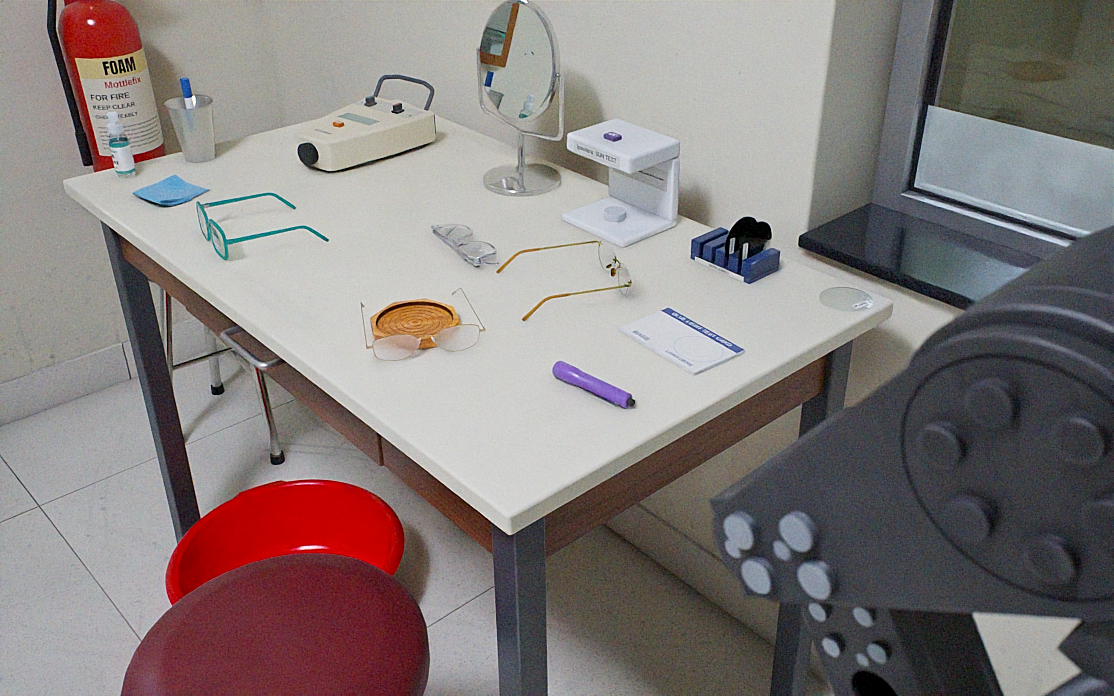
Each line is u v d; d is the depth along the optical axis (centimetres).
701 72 155.6
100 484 227.3
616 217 153.1
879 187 157.3
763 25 144.7
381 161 178.2
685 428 113.7
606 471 107.0
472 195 165.5
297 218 158.4
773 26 143.5
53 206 236.6
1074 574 22.0
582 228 153.7
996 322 22.4
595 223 153.1
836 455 25.7
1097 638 22.7
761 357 123.2
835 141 147.3
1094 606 22.1
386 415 113.9
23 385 246.0
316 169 175.2
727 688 178.3
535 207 161.3
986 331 21.9
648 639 187.5
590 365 122.1
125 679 119.8
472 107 201.5
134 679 118.7
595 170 180.7
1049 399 21.2
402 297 136.8
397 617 124.8
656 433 110.7
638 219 154.1
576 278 140.9
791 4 140.3
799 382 134.5
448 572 202.3
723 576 189.8
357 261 145.9
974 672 31.2
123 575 203.6
